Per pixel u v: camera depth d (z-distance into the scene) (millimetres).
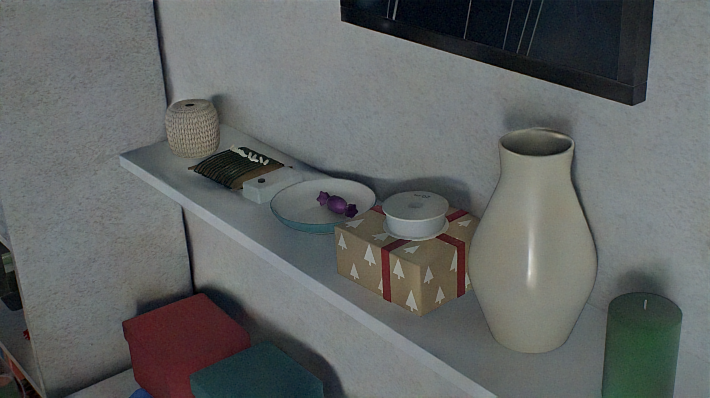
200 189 1275
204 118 1349
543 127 951
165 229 1685
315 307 1442
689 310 874
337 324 1404
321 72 1237
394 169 1174
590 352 897
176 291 1742
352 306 997
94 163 1560
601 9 831
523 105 964
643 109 847
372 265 998
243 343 1511
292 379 1384
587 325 938
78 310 1628
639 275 909
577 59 870
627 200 893
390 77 1124
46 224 1541
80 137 1530
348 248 1021
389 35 1102
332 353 1444
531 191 832
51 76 1469
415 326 951
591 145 908
